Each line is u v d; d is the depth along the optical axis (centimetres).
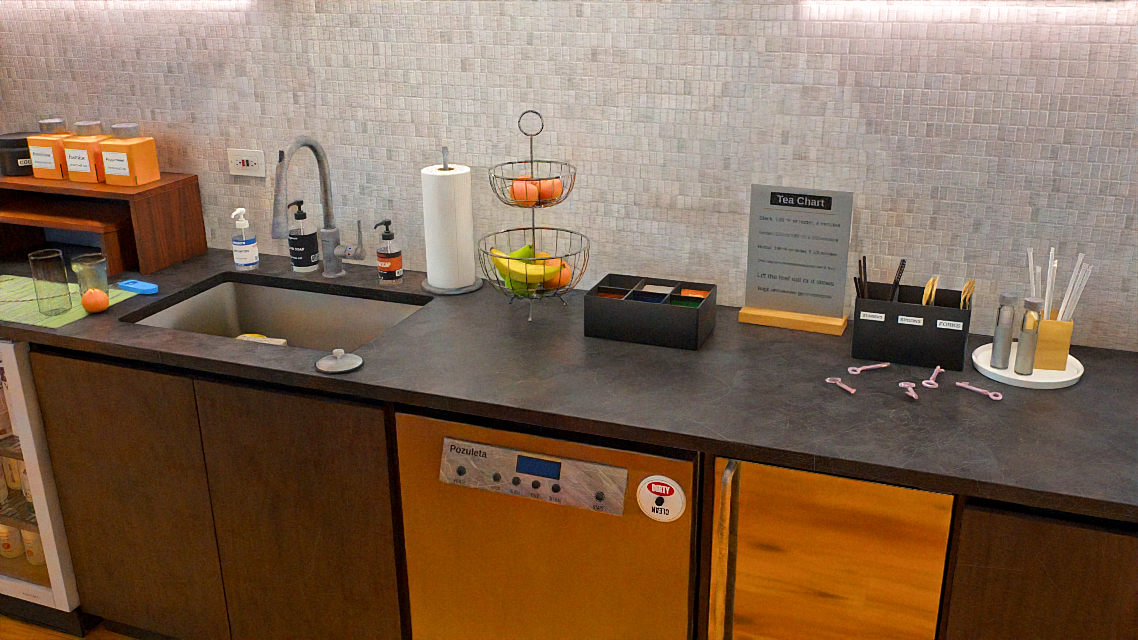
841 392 193.2
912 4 204.0
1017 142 205.3
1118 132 198.3
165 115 280.3
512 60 238.6
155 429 228.2
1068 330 196.2
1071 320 196.5
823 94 215.8
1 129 304.0
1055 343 197.6
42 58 289.4
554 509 195.8
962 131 208.4
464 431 197.5
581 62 232.7
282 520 223.1
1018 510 168.6
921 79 208.0
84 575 254.4
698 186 232.3
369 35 249.9
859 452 170.8
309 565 224.7
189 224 278.9
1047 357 198.8
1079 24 194.7
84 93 288.1
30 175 281.0
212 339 222.9
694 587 197.1
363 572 219.5
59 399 236.5
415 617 218.2
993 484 161.0
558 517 196.1
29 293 252.8
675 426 180.7
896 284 198.9
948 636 174.6
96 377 229.6
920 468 165.5
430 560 211.4
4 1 287.7
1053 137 202.7
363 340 259.9
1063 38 196.5
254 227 281.8
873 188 218.4
